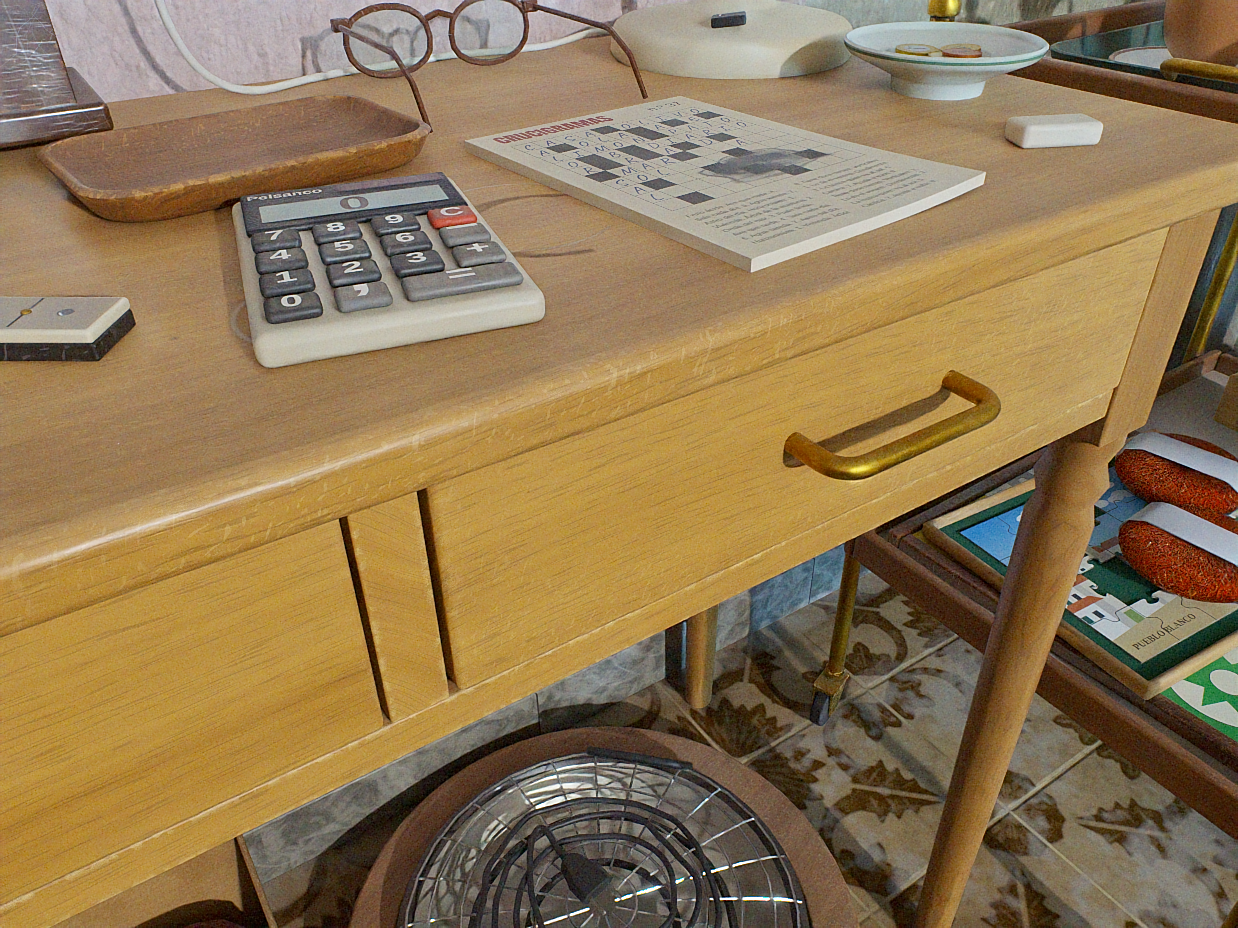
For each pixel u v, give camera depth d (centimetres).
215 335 29.0
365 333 27.4
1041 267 37.3
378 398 25.8
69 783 26.3
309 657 28.9
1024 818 97.4
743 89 54.9
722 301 30.8
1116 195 39.0
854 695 111.3
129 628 25.1
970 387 40.1
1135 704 74.4
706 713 109.3
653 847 84.6
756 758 104.0
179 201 36.8
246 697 28.3
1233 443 105.9
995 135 46.5
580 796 95.4
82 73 54.6
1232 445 105.5
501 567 31.6
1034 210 37.6
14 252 34.8
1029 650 63.8
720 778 95.8
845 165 41.0
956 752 104.4
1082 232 37.7
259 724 29.0
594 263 33.5
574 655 36.4
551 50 64.7
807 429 37.4
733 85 55.7
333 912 89.7
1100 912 89.0
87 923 76.3
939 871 79.5
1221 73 52.7
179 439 24.1
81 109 44.2
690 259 33.7
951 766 102.9
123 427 24.6
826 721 107.3
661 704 110.4
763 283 31.9
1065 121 44.4
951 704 110.0
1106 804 98.7
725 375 30.1
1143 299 47.8
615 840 85.9
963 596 82.2
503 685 34.9
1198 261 49.3
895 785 100.9
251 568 26.3
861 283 32.1
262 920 87.6
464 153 44.8
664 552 36.0
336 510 24.3
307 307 27.2
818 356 35.7
